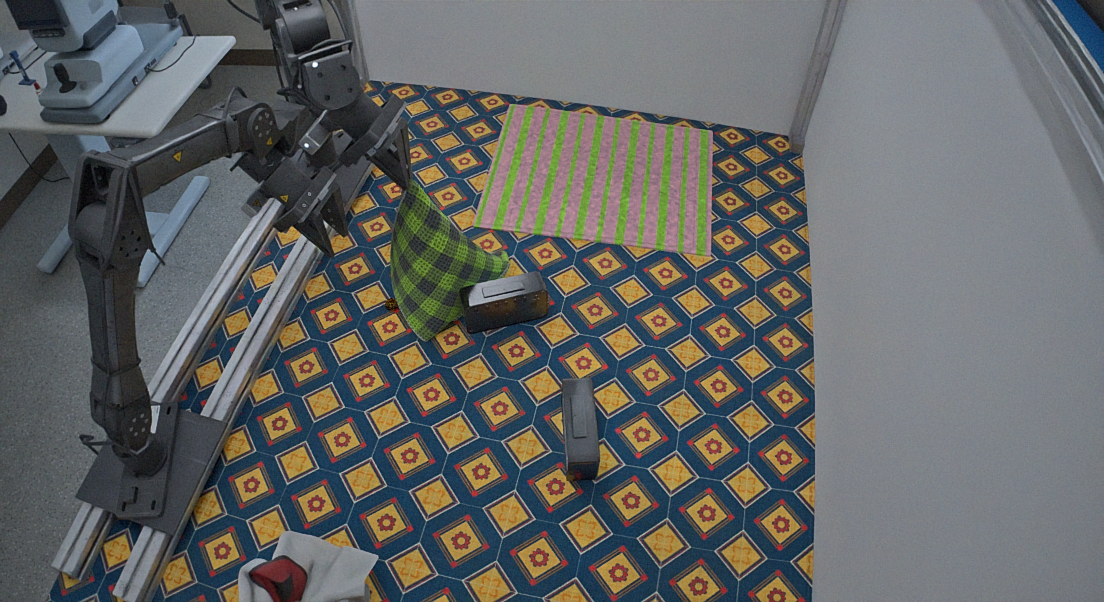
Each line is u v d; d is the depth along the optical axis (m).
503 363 1.080
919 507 0.591
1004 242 0.519
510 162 1.387
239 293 1.162
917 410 0.645
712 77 1.403
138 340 2.150
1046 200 0.458
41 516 1.717
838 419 0.900
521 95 1.545
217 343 1.094
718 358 1.089
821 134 1.271
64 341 2.136
